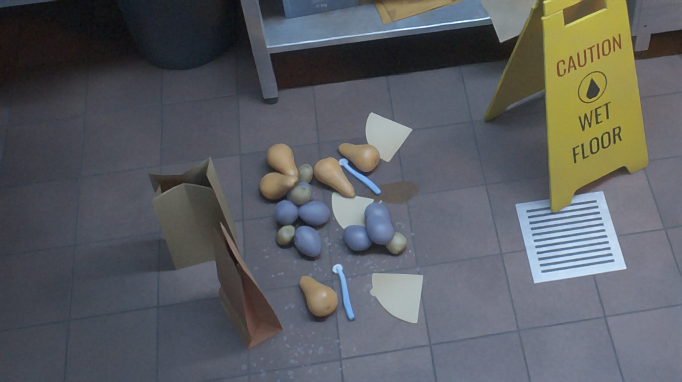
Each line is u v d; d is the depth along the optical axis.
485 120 2.790
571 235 2.570
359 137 2.773
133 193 2.667
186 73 2.923
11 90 2.891
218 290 2.486
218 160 2.730
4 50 2.986
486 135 2.772
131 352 2.387
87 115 2.831
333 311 2.447
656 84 2.878
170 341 2.403
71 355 2.384
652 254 2.535
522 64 2.577
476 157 2.727
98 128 2.802
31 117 2.829
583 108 2.487
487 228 2.588
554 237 2.567
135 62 2.951
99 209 2.637
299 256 2.543
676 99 2.843
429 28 2.729
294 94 2.870
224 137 2.778
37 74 2.927
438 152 2.738
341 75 2.912
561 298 2.462
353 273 2.511
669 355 2.367
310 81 2.899
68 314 2.450
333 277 2.505
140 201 2.651
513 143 2.754
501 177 2.685
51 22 3.055
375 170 2.704
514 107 2.832
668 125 2.787
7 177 2.703
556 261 2.524
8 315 2.450
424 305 2.455
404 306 2.449
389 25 2.726
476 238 2.570
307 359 2.371
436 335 2.405
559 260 2.526
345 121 2.808
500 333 2.407
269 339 2.404
